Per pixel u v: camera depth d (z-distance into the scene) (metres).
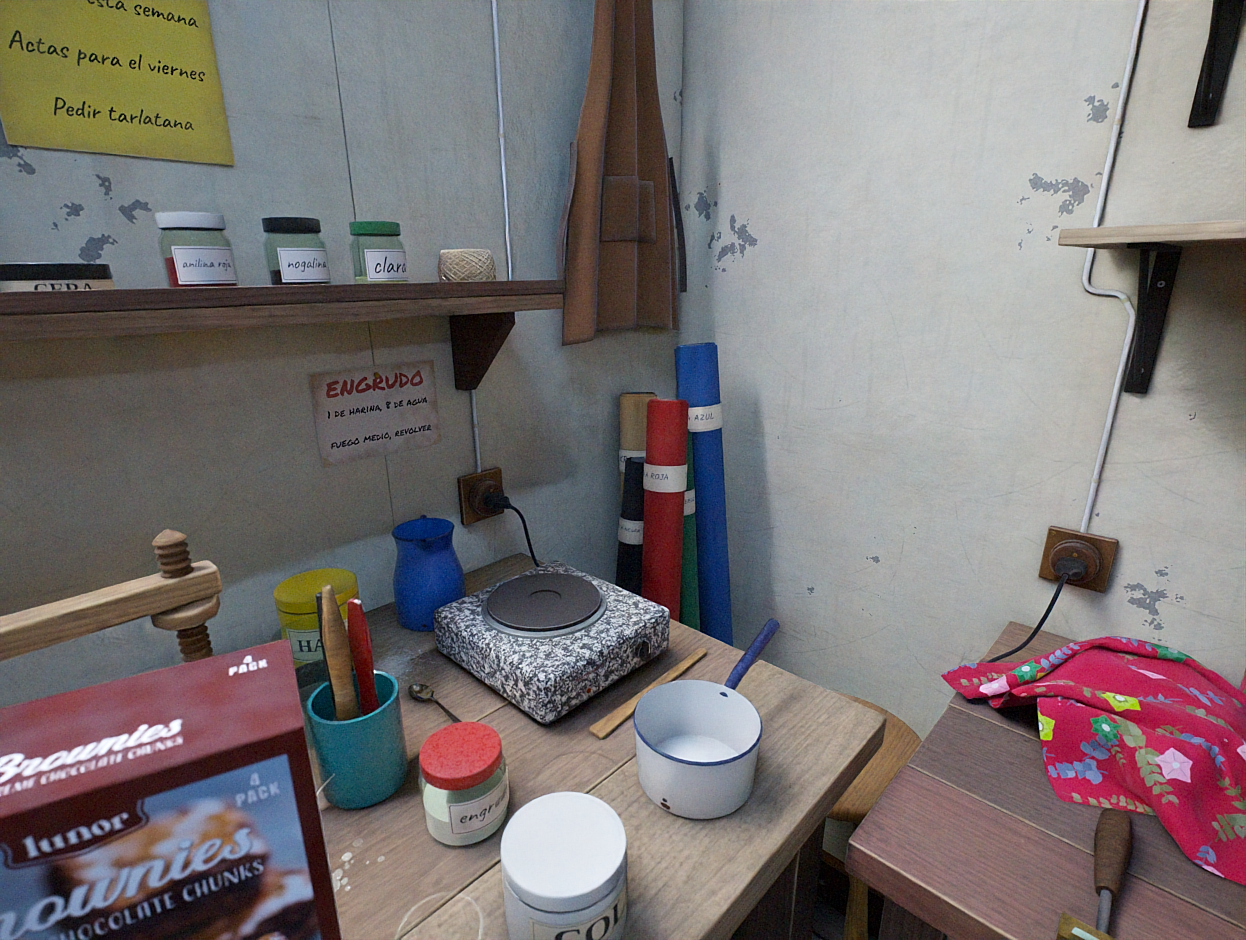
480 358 0.980
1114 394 0.909
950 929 0.606
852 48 1.050
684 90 1.283
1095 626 0.997
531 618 0.812
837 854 1.456
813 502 1.292
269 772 0.326
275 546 0.898
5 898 0.282
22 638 0.465
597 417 1.307
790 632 1.406
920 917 0.626
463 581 0.982
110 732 0.325
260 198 0.796
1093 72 0.852
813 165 1.138
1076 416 0.952
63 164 0.662
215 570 0.550
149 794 0.300
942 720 0.840
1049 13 0.870
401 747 0.657
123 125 0.688
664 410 1.111
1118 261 0.879
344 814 0.630
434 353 1.013
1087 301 0.912
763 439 1.341
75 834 0.289
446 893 0.547
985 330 1.010
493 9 0.958
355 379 0.928
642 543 1.243
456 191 0.982
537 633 0.790
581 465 1.303
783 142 1.166
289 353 0.858
